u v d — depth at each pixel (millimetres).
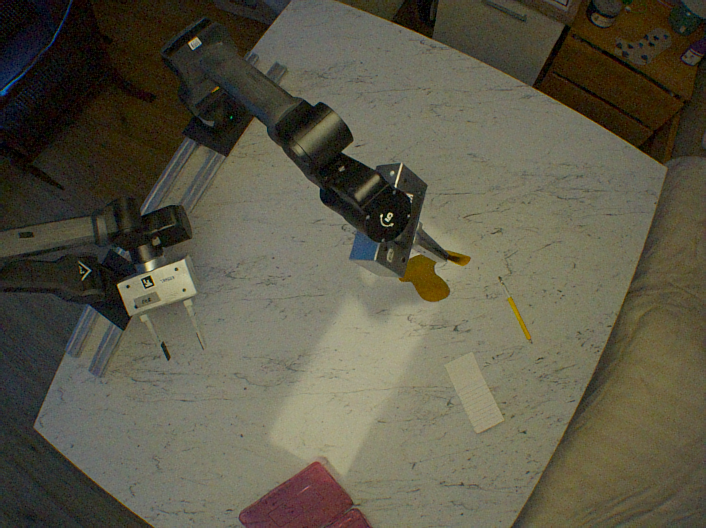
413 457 896
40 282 701
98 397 933
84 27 1427
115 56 2100
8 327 1842
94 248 1900
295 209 1000
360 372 932
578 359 921
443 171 1007
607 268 956
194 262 985
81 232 630
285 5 1393
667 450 1003
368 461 897
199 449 908
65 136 2020
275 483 892
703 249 1240
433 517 870
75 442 913
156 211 722
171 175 993
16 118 1504
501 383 918
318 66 1068
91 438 914
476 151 1014
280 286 969
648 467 1012
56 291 748
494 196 993
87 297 798
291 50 1080
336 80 1058
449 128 1027
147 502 886
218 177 1020
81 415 925
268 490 889
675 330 1081
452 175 1005
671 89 1398
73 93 1639
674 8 1373
